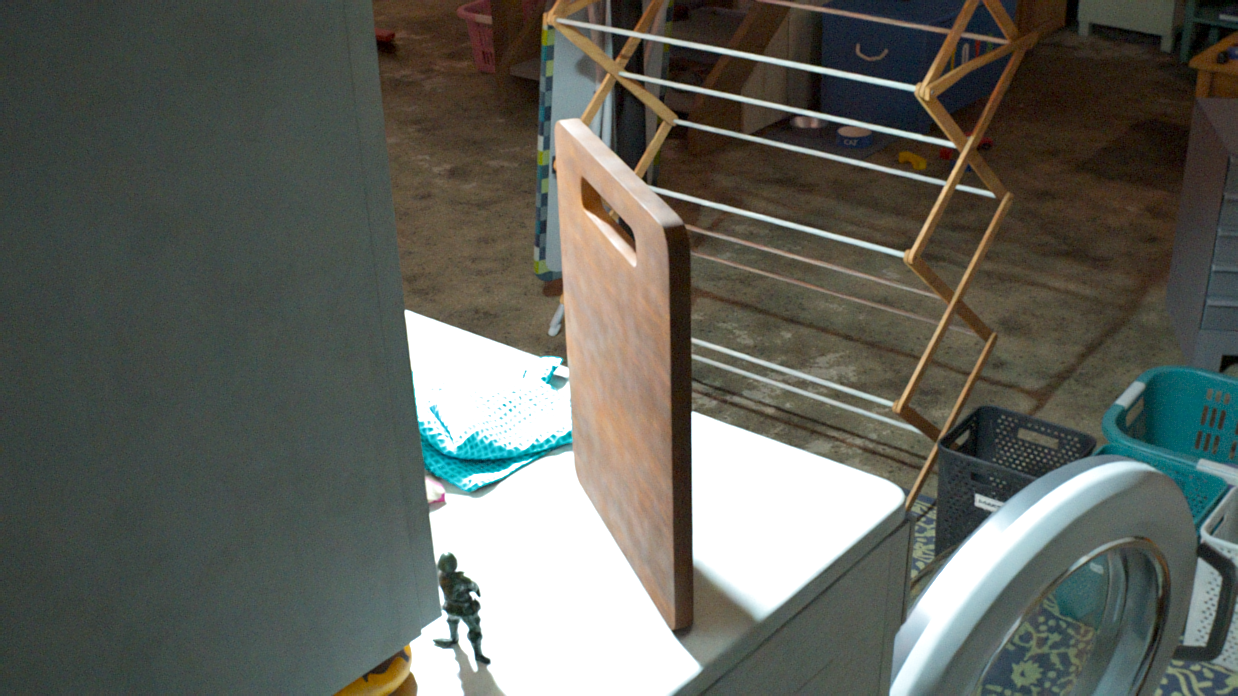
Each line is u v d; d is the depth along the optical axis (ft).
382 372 2.688
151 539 2.389
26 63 1.961
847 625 3.904
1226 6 21.306
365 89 2.458
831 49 18.779
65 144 2.048
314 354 2.546
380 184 2.552
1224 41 17.105
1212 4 21.416
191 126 2.205
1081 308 14.274
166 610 2.459
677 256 2.982
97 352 2.199
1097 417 12.483
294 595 2.687
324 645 2.790
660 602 3.527
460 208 16.830
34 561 2.220
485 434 4.118
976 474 10.955
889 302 14.483
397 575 2.892
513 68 19.431
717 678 3.433
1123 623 5.744
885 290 14.717
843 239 10.034
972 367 13.304
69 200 2.081
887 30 18.164
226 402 2.426
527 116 19.526
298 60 2.321
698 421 4.339
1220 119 12.688
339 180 2.467
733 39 18.002
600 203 3.500
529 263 15.479
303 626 2.730
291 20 2.285
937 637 4.603
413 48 22.448
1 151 1.973
